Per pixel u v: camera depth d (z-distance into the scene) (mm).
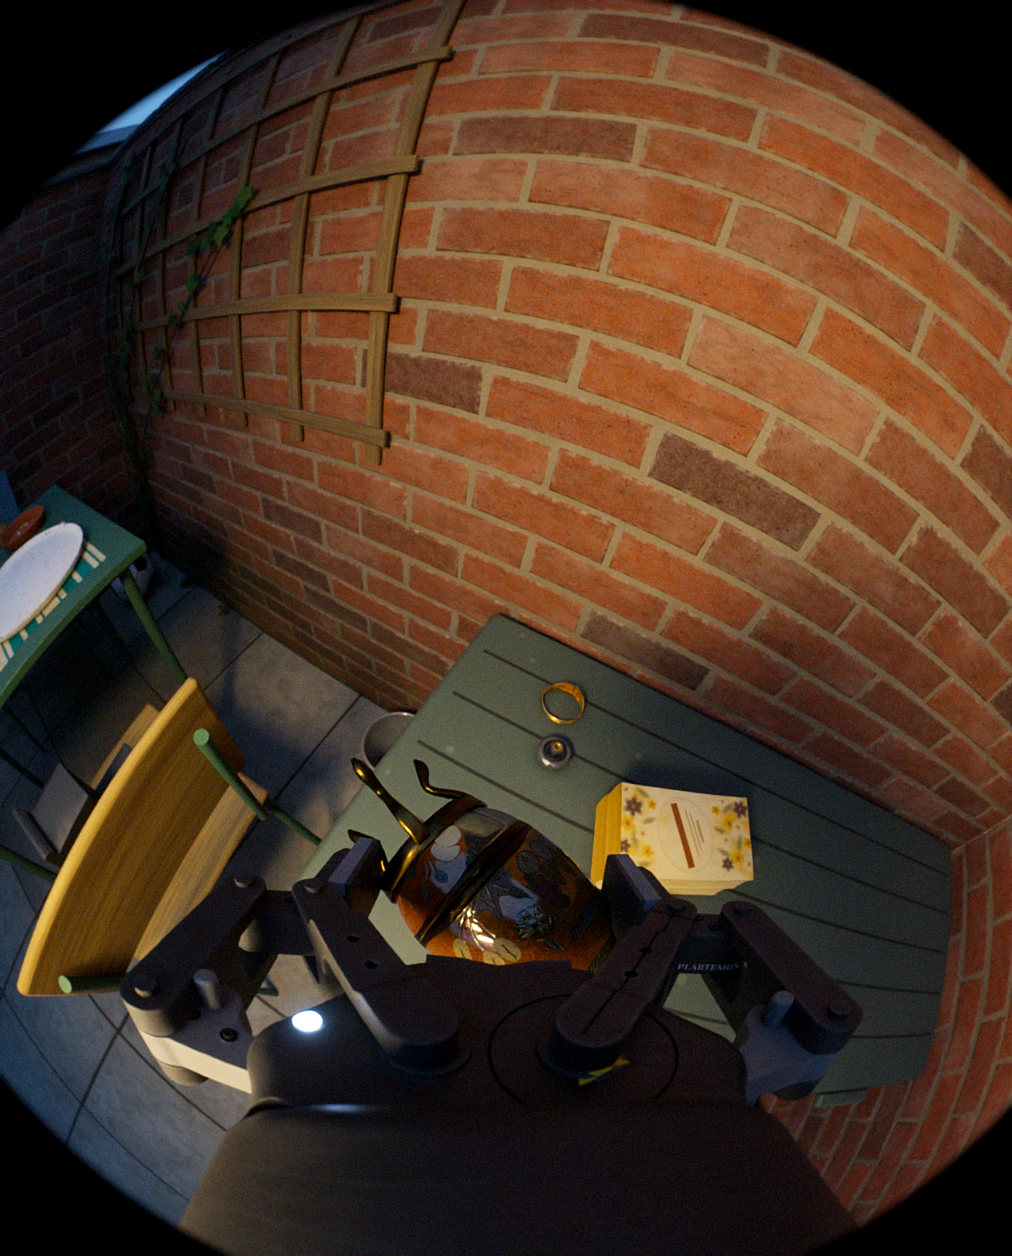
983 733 402
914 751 506
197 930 58
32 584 390
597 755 570
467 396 498
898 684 465
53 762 780
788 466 383
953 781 487
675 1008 359
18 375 401
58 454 757
